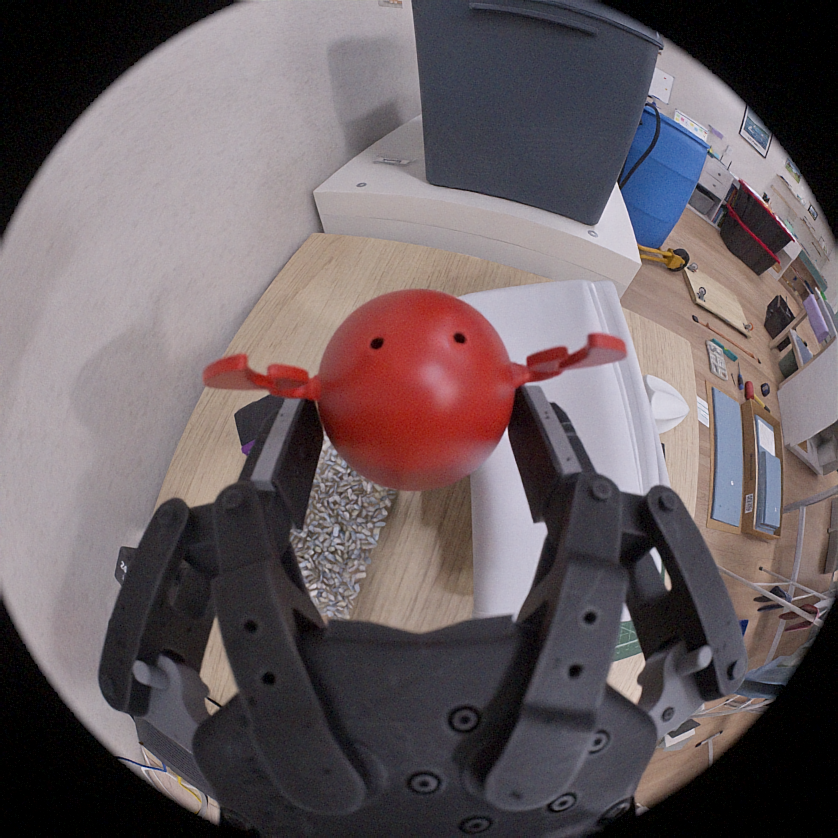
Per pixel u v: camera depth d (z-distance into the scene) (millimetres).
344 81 233
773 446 864
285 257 338
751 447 852
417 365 58
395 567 206
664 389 198
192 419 253
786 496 771
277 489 68
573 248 274
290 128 223
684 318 1169
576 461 68
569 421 85
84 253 97
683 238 1471
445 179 277
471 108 184
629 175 795
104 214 97
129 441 197
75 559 125
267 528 56
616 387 162
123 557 139
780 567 630
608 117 137
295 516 76
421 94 182
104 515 169
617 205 292
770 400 984
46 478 101
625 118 128
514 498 158
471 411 63
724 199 1315
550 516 72
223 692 158
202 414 254
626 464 143
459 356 59
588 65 92
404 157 321
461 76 151
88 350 133
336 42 159
